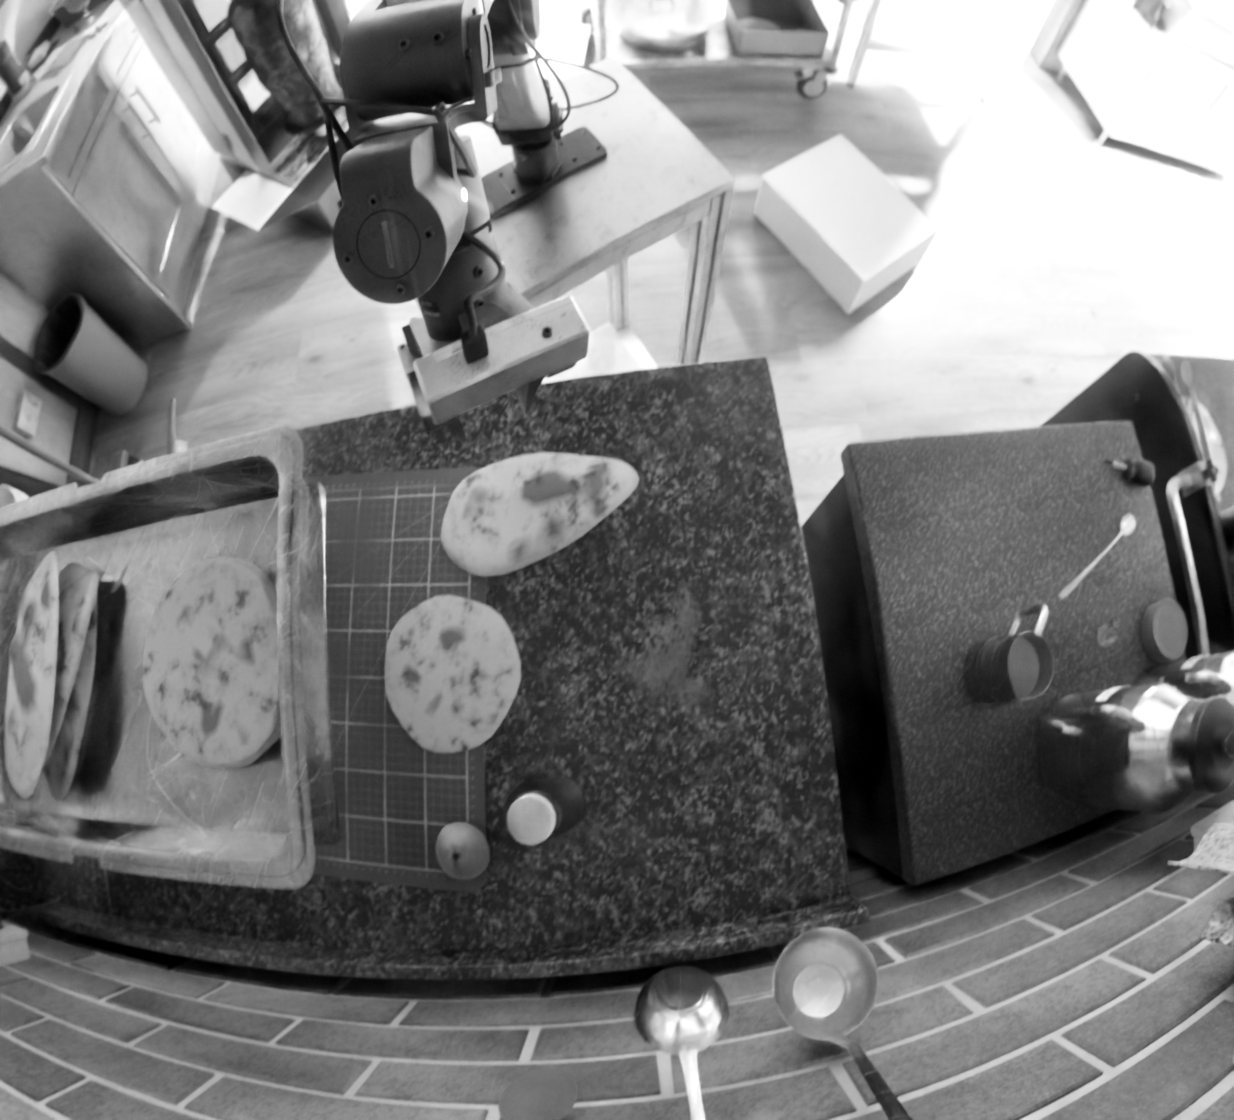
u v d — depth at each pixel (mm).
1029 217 1878
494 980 605
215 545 514
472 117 284
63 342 1472
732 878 636
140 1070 311
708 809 653
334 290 1798
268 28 1260
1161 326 1789
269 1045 417
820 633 966
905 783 665
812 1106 309
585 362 1443
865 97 1996
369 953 593
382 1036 458
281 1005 502
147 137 1412
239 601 463
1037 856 651
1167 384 799
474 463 742
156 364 1762
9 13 895
